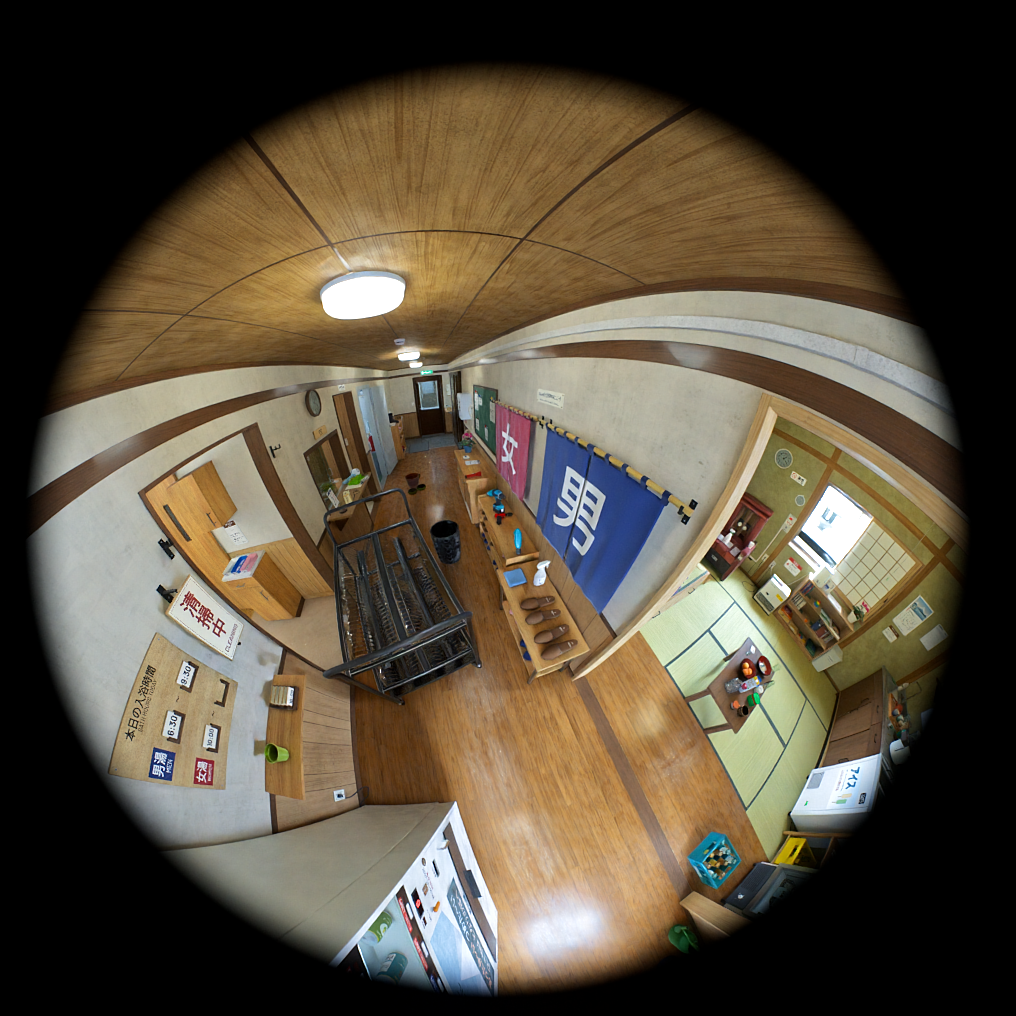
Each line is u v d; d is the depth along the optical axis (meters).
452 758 1.071
